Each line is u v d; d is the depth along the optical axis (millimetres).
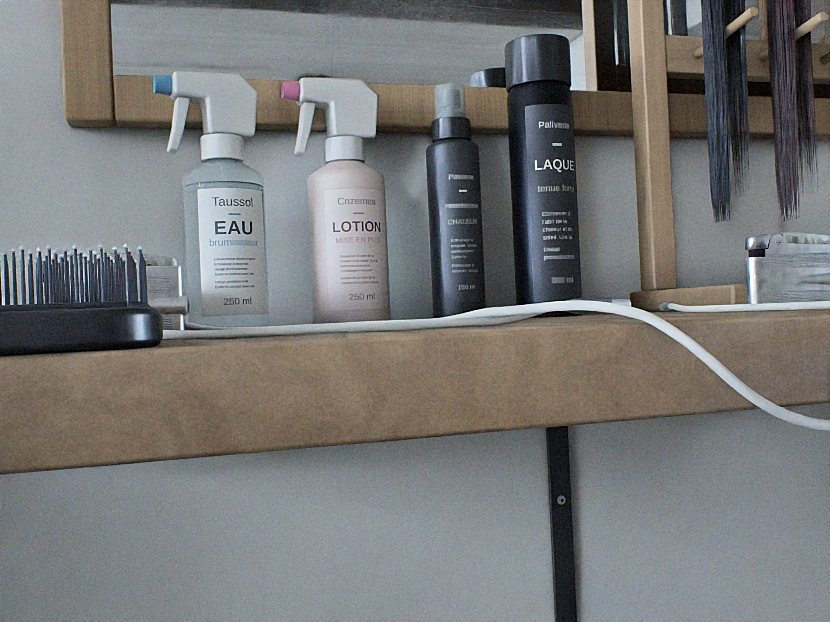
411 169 691
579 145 734
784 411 285
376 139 684
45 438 243
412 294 689
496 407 281
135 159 632
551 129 630
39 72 615
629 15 692
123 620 622
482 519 701
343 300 585
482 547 701
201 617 638
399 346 272
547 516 717
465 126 628
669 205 677
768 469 779
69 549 613
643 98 676
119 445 248
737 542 768
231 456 647
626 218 745
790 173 661
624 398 294
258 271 573
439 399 276
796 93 683
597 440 732
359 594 671
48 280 251
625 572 736
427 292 693
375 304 592
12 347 241
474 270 620
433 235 627
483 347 280
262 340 288
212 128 576
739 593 767
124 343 251
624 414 294
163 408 252
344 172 587
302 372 264
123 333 251
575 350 289
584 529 726
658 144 676
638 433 743
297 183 665
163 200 637
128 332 252
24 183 611
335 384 266
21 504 605
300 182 666
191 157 644
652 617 742
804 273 467
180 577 634
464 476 698
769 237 460
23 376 242
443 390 276
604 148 740
